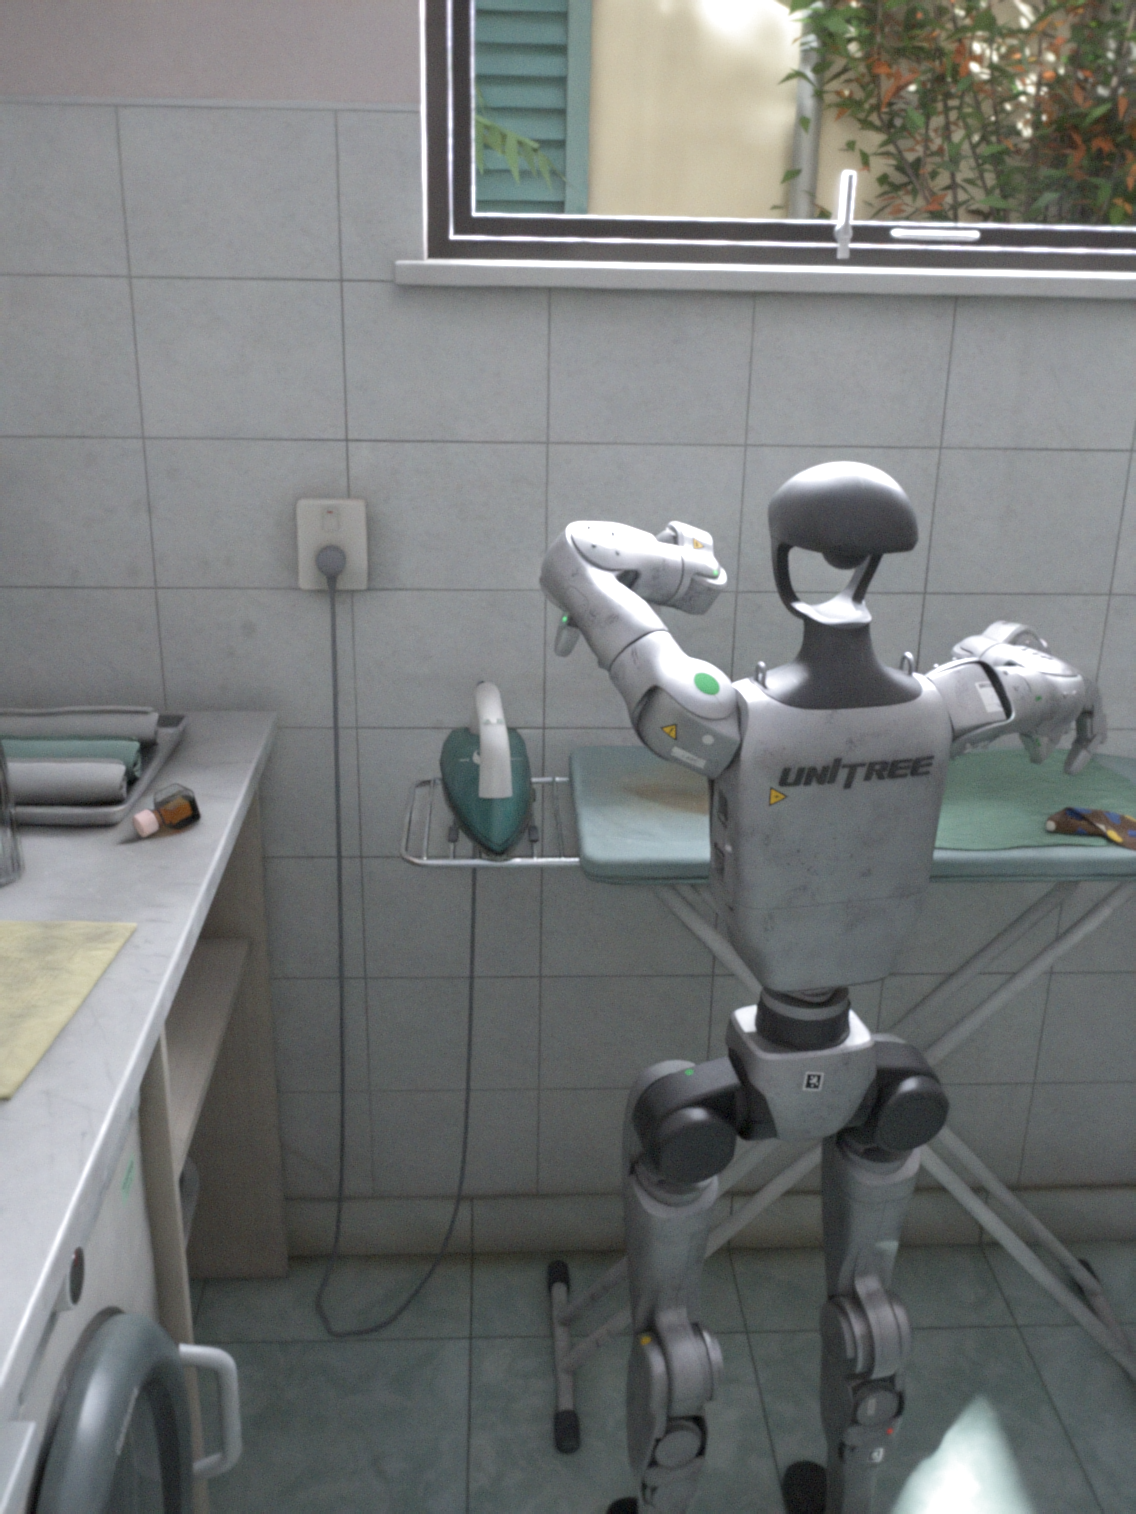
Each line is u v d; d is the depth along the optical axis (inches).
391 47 66.62
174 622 75.63
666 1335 62.35
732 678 78.28
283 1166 87.90
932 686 53.45
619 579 56.48
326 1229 89.29
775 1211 90.53
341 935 80.30
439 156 70.91
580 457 73.66
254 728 73.44
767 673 53.15
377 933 82.63
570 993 84.65
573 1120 87.78
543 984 84.35
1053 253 73.99
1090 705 67.39
